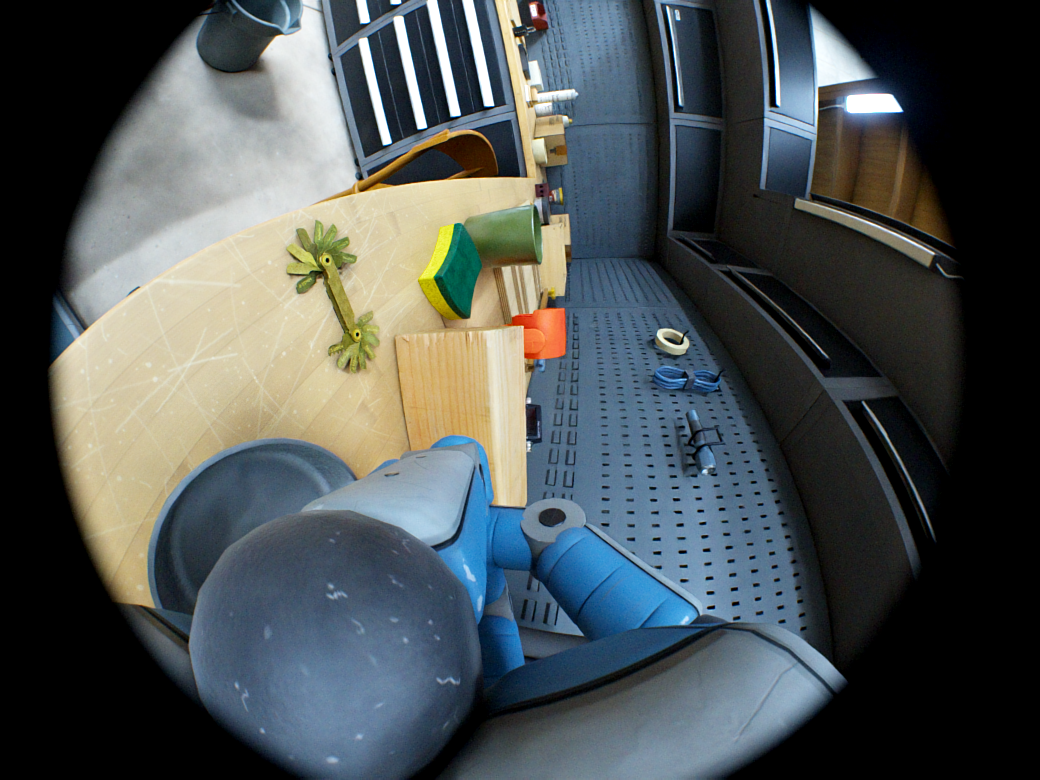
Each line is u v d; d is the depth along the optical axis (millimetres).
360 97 691
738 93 480
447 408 180
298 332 107
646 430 527
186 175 267
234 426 72
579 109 953
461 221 289
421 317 223
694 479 408
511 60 559
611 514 404
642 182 1135
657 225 1271
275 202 621
